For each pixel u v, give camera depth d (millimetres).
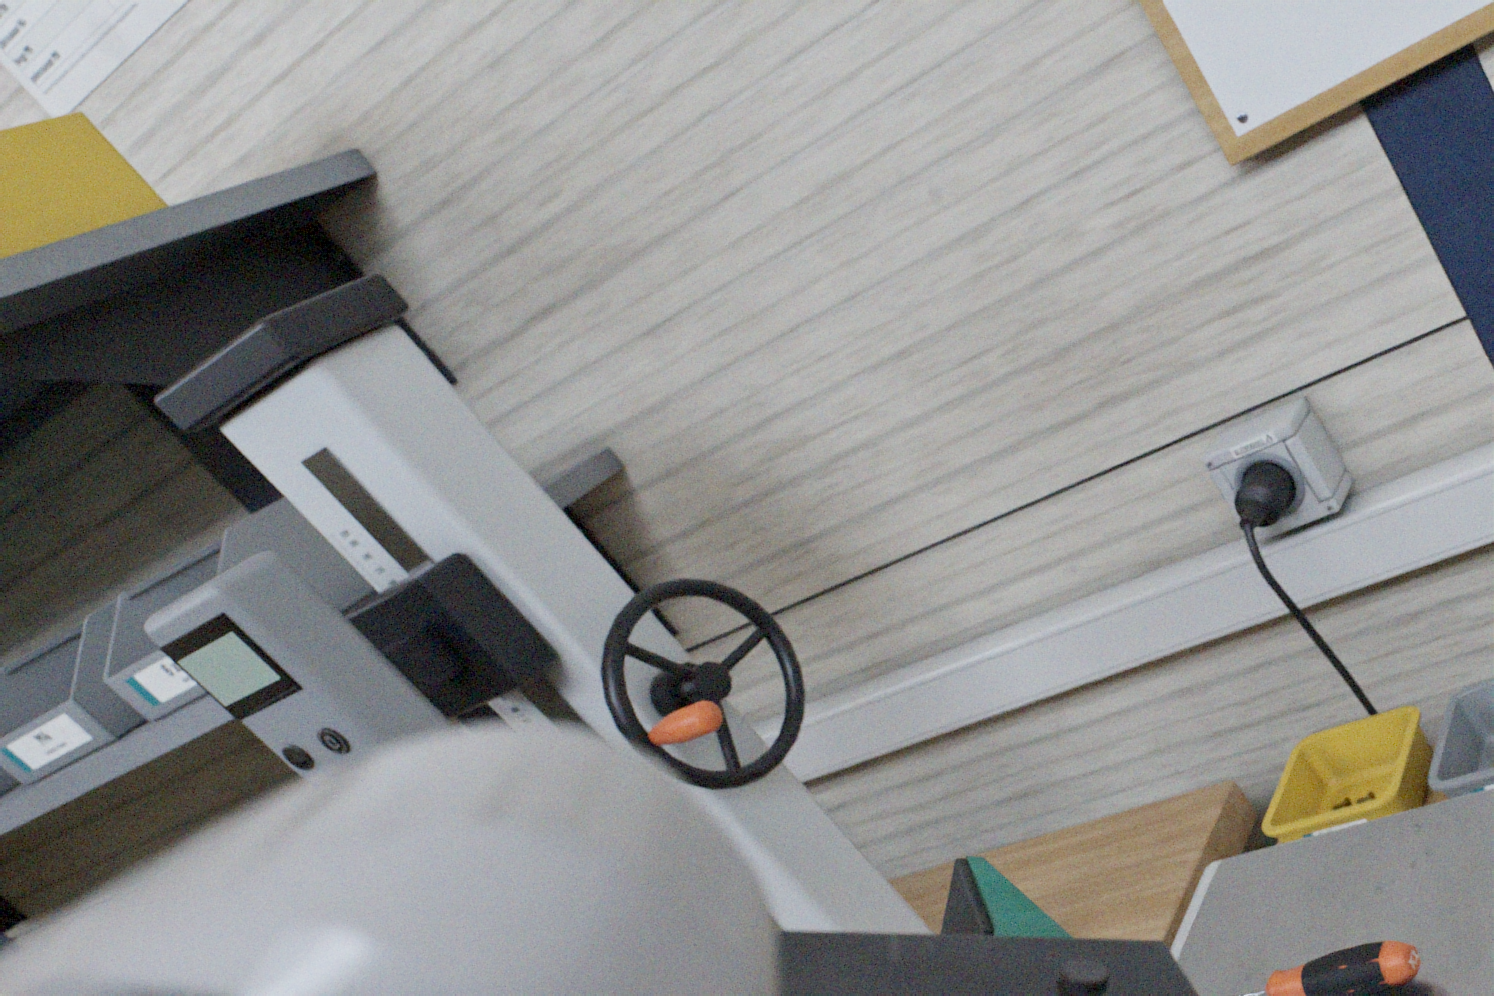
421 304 1063
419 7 924
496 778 61
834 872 893
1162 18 810
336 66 962
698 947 61
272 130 1002
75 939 56
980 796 1246
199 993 51
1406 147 841
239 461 1199
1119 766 1189
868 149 914
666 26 896
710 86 913
